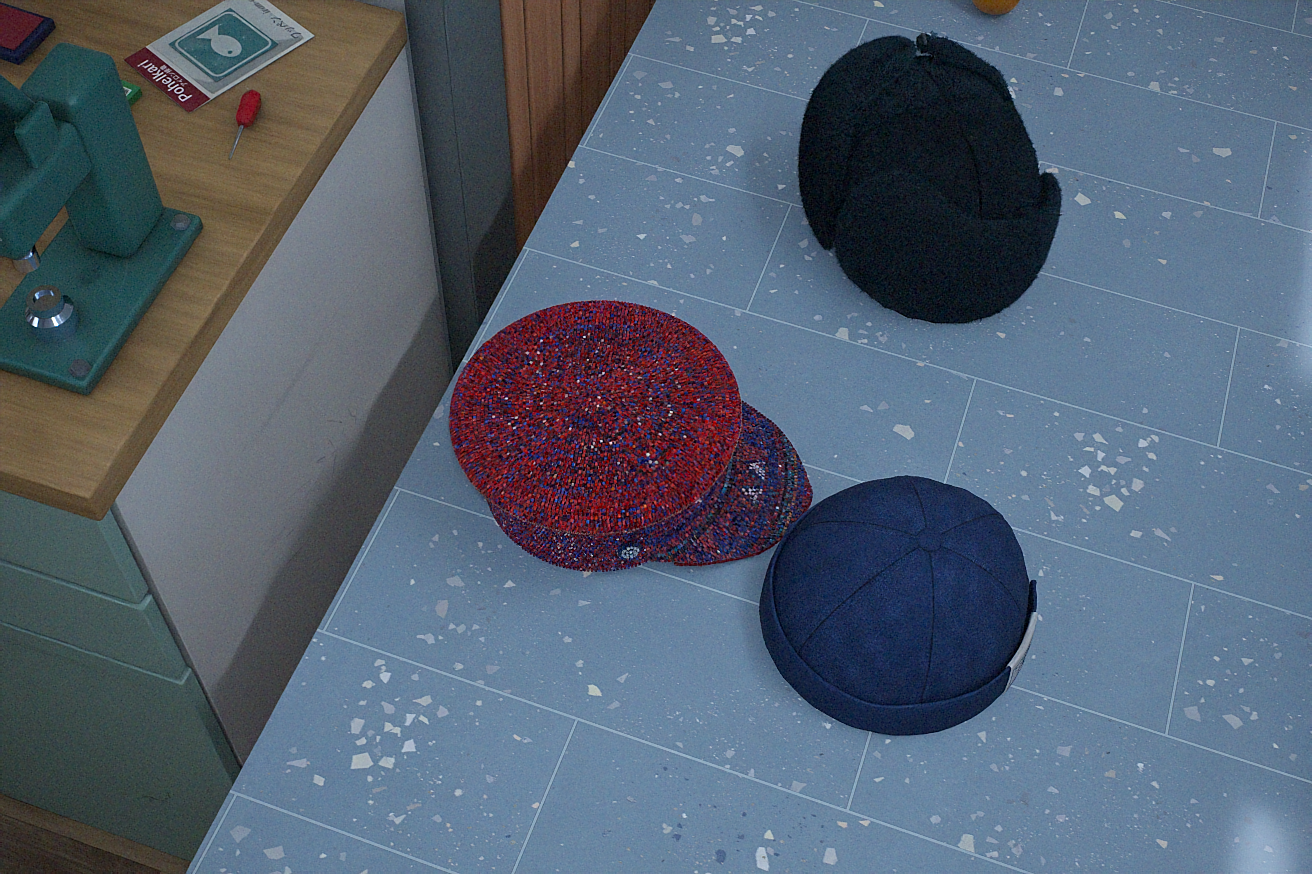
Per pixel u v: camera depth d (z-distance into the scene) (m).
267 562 1.344
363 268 1.366
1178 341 1.302
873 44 1.284
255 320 1.185
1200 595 1.164
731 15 1.519
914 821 1.058
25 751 1.560
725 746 1.086
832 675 1.074
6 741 1.554
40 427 1.040
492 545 1.173
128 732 1.397
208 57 1.243
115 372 1.068
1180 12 1.538
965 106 1.237
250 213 1.154
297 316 1.258
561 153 1.758
